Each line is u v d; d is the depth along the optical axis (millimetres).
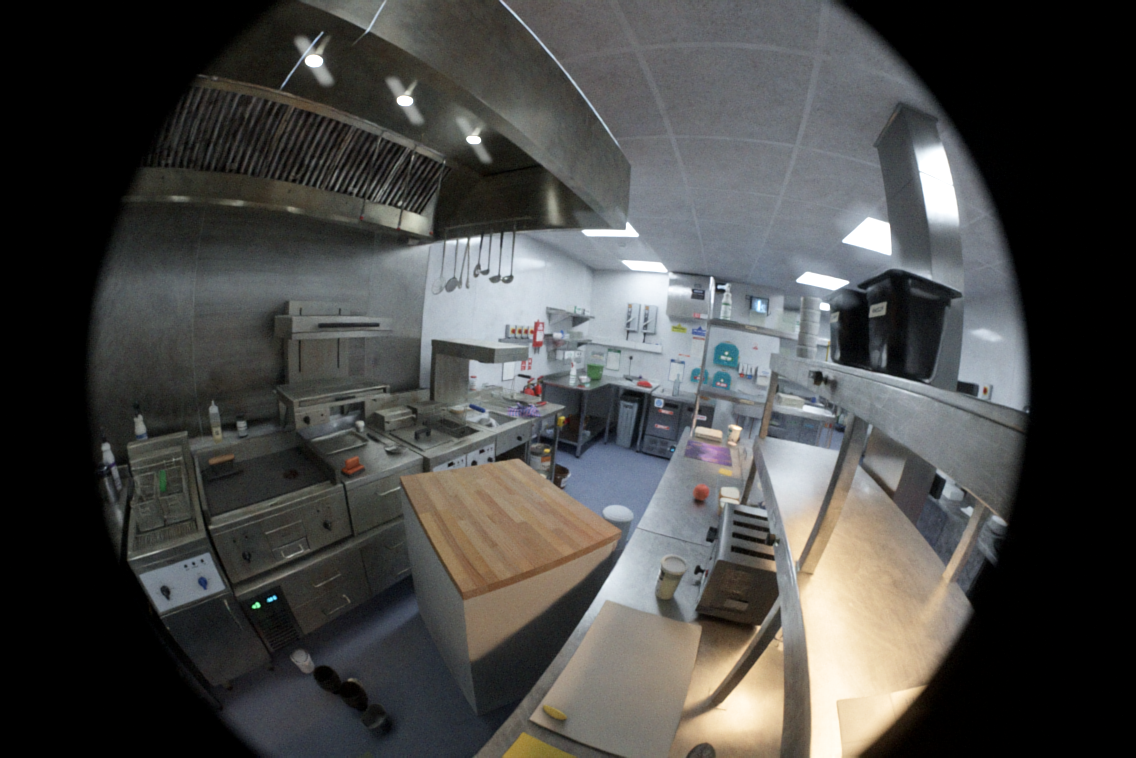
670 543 1141
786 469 819
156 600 325
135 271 538
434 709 938
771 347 4138
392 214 1839
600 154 1222
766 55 515
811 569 373
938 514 1125
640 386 4578
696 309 4388
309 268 1538
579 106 987
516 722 434
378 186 1591
